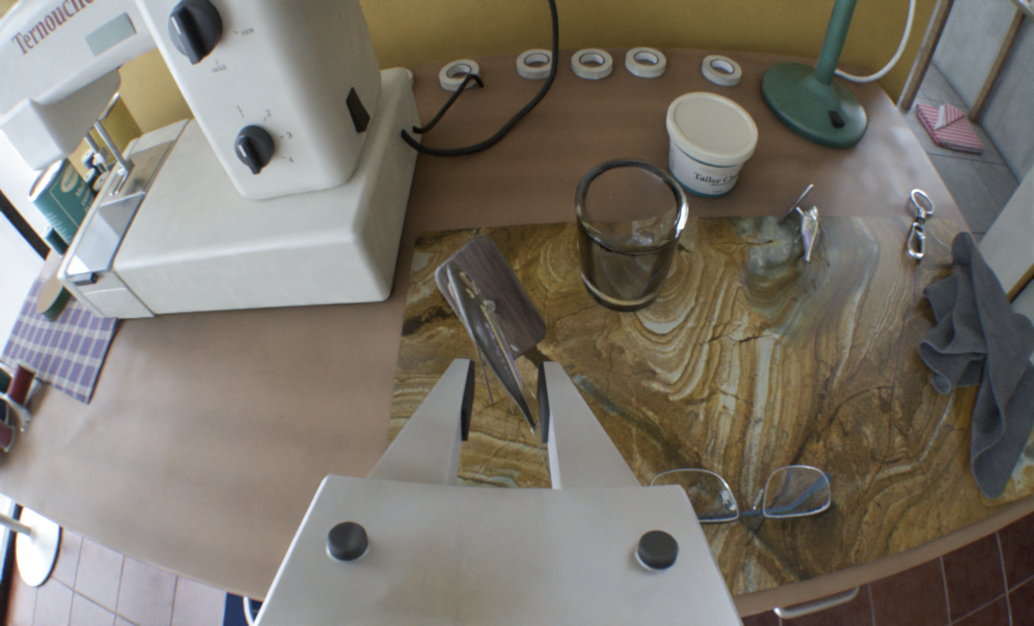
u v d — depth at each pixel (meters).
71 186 0.401
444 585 0.055
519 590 0.055
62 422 0.321
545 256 0.358
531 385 0.306
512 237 0.371
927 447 0.242
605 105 0.451
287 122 0.261
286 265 0.314
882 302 0.305
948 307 0.284
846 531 0.229
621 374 0.303
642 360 0.307
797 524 0.238
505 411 0.298
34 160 0.263
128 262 0.312
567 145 0.424
